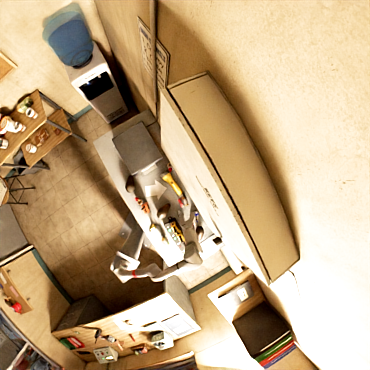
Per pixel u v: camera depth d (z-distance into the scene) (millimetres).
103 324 1146
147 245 1926
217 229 517
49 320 1167
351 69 66
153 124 1036
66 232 1782
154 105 840
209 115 250
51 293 1499
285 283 424
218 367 789
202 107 249
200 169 299
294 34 89
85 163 1804
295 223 259
